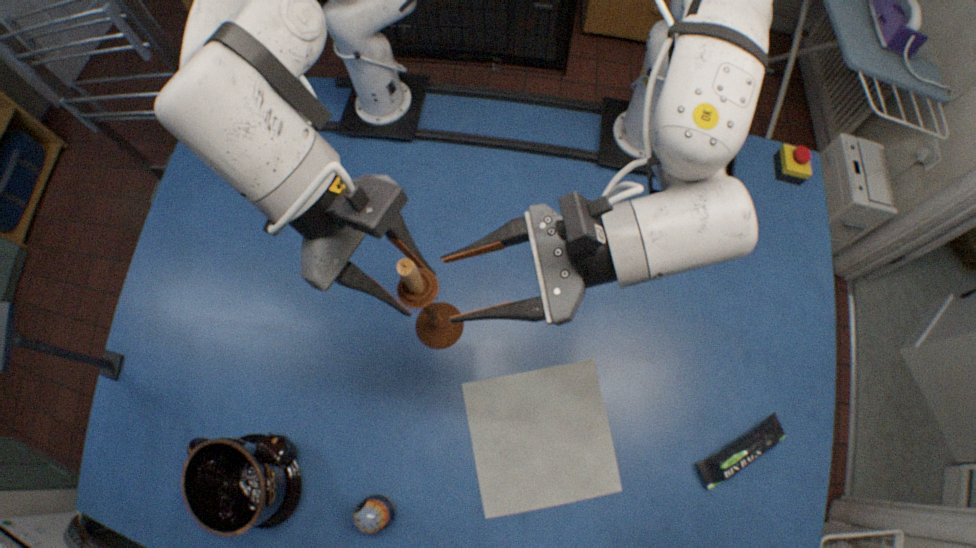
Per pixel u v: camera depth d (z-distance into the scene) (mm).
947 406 1317
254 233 981
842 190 1275
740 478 780
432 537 785
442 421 848
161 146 1967
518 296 910
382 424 851
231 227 990
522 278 920
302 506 810
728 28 310
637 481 795
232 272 957
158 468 837
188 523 802
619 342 873
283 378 885
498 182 984
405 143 1025
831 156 1341
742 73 311
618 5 1750
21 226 1840
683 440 811
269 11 297
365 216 307
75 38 2080
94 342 1692
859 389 1473
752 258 906
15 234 1830
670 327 875
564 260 424
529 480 807
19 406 1618
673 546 753
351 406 863
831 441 782
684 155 337
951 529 774
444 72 1973
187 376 894
